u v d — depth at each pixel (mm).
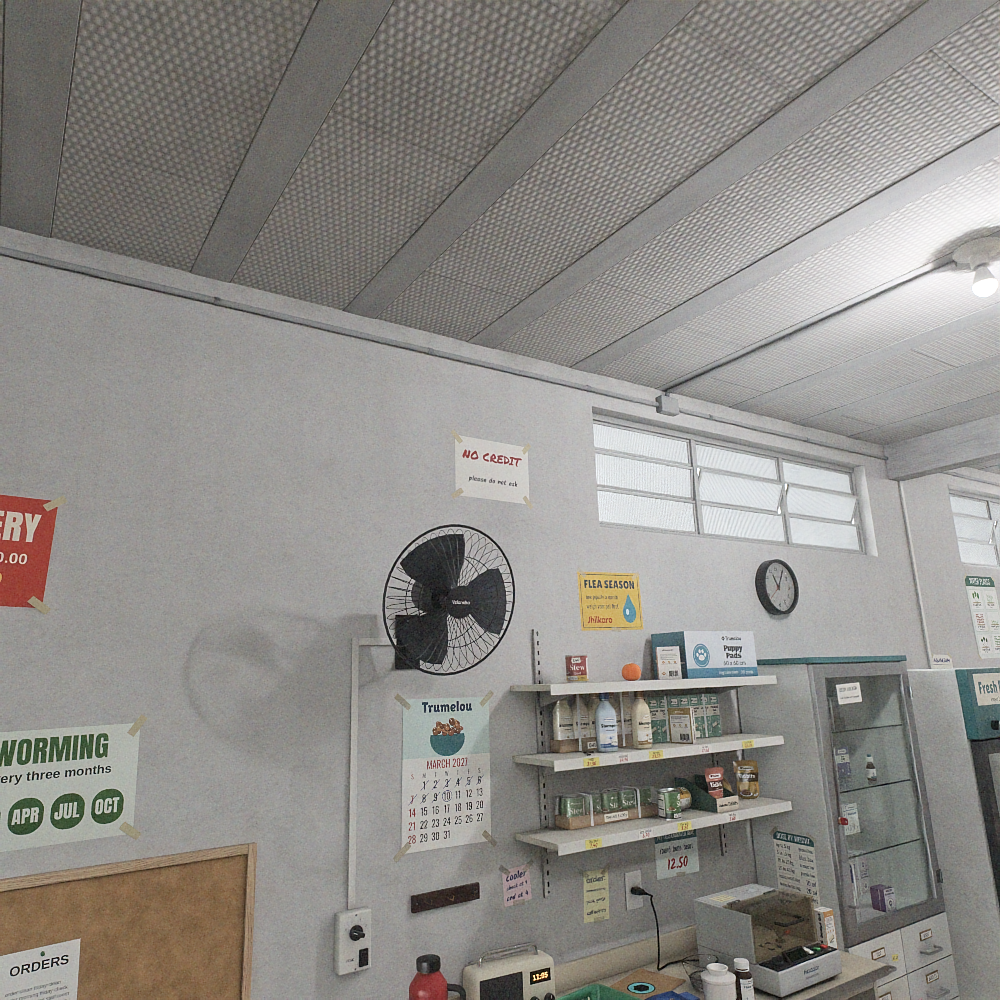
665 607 2894
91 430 1911
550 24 1368
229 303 2169
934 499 4248
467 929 2170
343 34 1371
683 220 1976
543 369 2817
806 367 2971
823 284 2330
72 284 1964
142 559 1910
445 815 2206
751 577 3216
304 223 1934
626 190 1845
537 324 2532
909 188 1870
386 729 2168
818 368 2985
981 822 2837
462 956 2144
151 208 1854
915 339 2741
